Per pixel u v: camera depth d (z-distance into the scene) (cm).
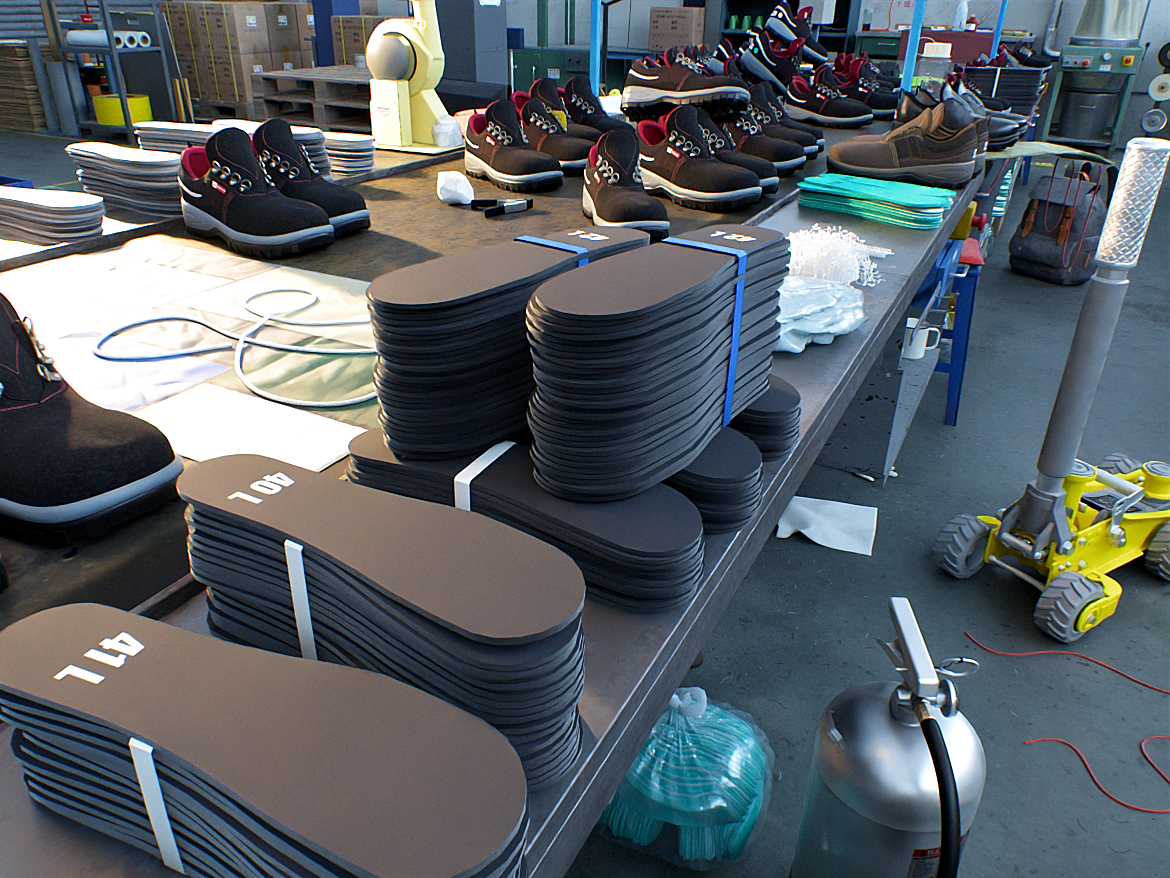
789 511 206.0
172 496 63.6
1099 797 136.5
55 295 110.4
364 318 103.3
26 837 40.4
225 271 120.9
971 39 571.1
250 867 34.1
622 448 55.9
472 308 58.7
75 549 61.1
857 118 261.1
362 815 32.1
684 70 177.2
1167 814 133.9
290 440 76.2
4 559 59.9
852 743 93.1
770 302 69.1
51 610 42.3
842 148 188.0
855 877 95.7
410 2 904.6
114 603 55.8
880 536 201.8
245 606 51.0
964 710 152.8
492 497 58.9
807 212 160.9
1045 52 718.4
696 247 63.1
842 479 225.4
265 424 78.9
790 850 127.1
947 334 275.2
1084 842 129.2
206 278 117.9
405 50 204.9
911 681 90.8
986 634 171.2
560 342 53.1
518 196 169.1
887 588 184.0
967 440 246.6
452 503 61.0
